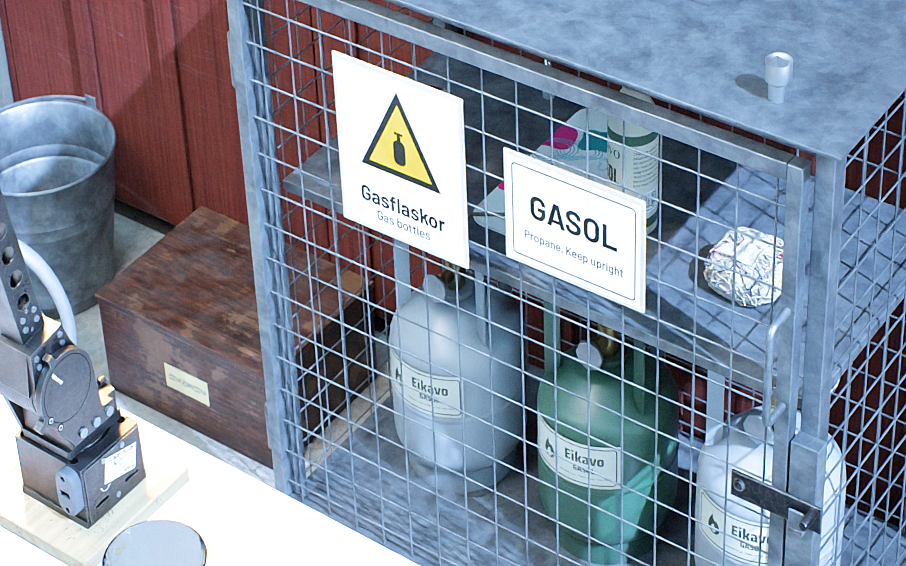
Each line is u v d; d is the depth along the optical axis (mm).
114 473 2293
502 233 2925
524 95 3171
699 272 2843
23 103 3862
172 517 2321
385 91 2772
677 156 3038
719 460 2972
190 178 3890
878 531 2948
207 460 2389
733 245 2804
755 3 2620
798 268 2494
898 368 2830
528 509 3286
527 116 3130
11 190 3905
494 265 2877
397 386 3262
